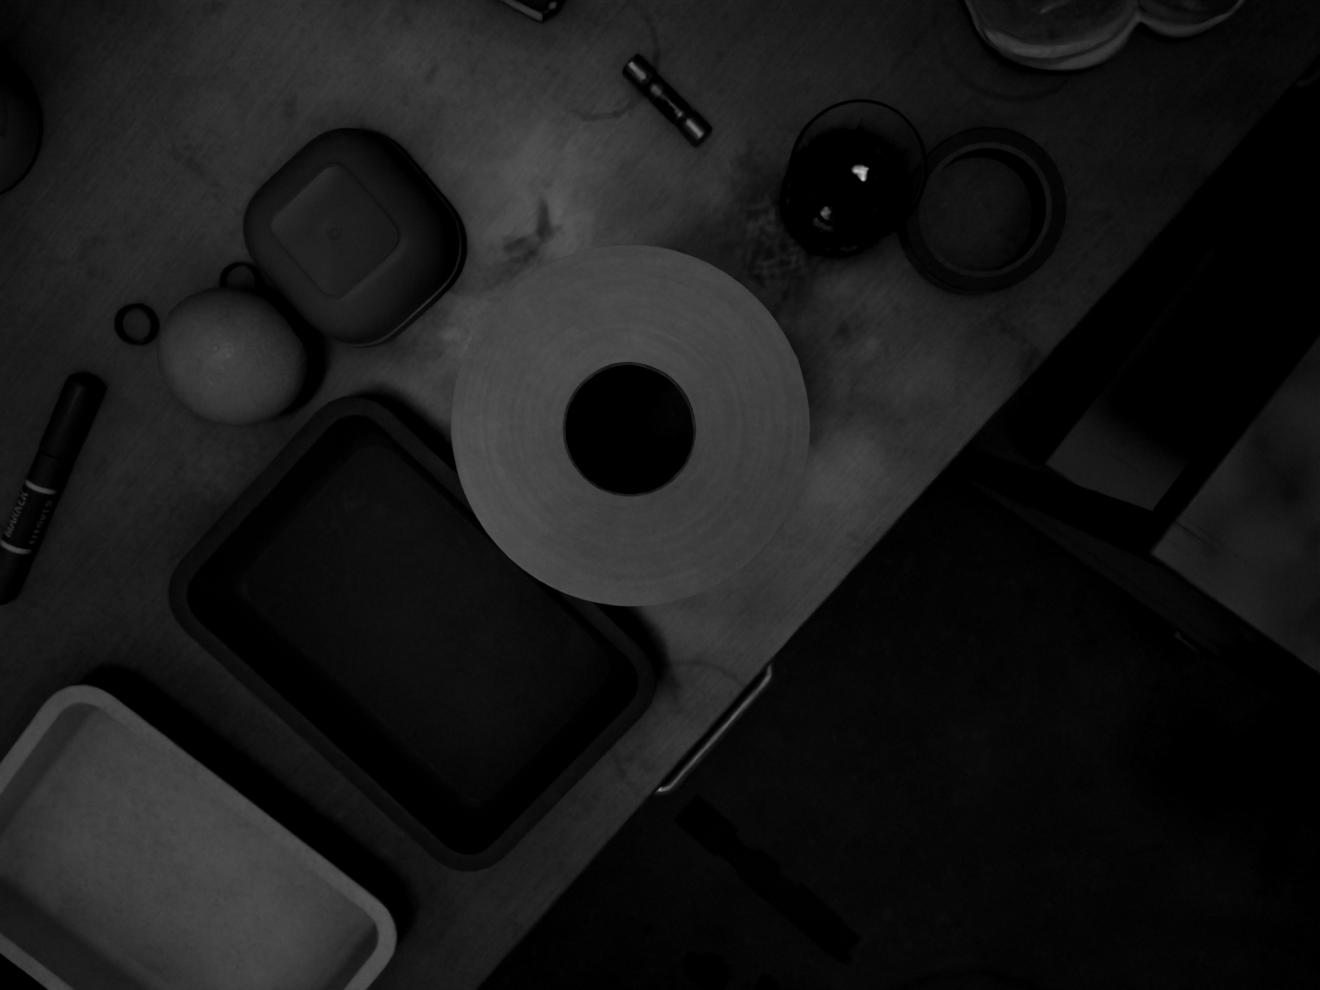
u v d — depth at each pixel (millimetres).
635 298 380
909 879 1556
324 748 612
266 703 611
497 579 628
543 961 1599
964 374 604
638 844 1570
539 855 651
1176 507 641
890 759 1536
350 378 621
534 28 593
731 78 591
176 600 606
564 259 380
